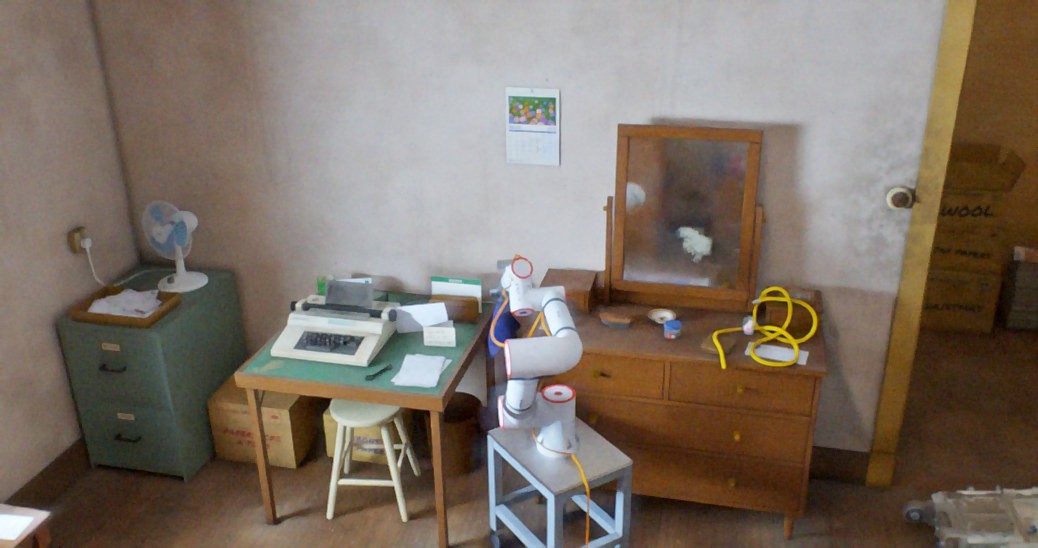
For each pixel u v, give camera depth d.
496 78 3.599
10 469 3.684
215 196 4.135
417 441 4.256
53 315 3.845
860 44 3.229
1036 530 3.226
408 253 4.009
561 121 3.604
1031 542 3.167
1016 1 4.730
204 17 3.799
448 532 3.678
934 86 3.208
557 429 3.205
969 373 4.704
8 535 3.004
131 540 3.674
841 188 3.443
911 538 3.591
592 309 3.695
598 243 3.772
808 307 3.421
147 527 3.744
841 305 3.625
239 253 4.226
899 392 3.691
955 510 3.379
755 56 3.331
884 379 3.685
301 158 3.951
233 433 4.086
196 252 4.283
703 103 3.443
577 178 3.682
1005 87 4.903
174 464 3.986
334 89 3.785
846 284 3.586
